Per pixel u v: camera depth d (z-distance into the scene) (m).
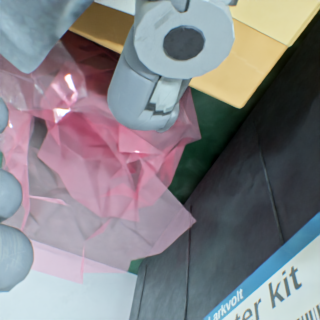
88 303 0.409
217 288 0.206
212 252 0.235
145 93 0.079
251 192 0.219
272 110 0.243
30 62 0.125
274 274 0.158
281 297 0.147
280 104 0.235
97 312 0.405
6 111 0.096
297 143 0.193
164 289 0.291
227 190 0.257
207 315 0.199
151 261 0.365
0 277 0.068
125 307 0.424
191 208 0.316
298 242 0.152
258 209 0.202
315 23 0.246
